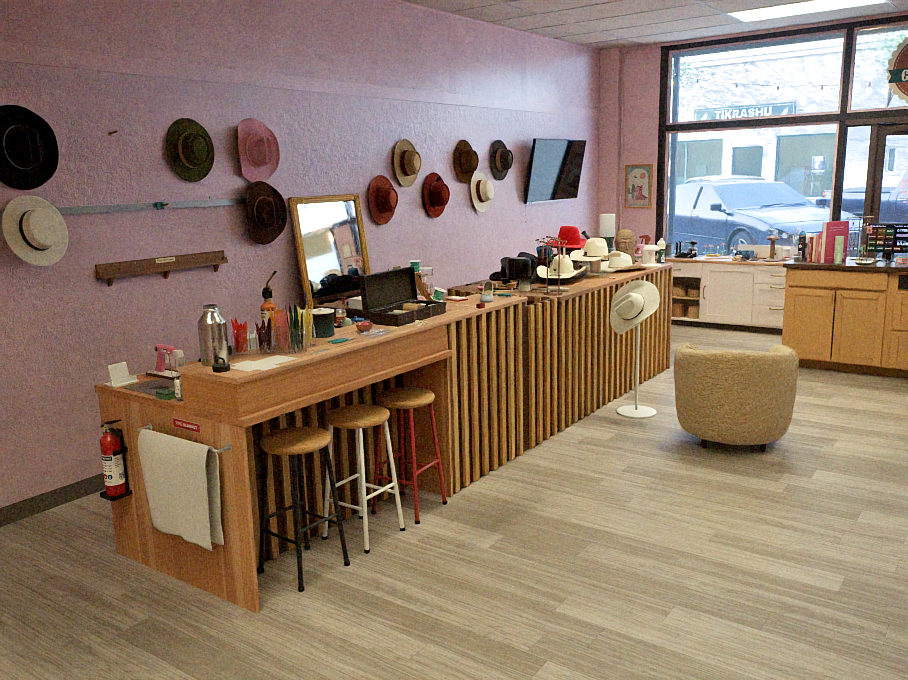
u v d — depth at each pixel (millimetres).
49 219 3999
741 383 4600
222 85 4927
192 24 4716
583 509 4078
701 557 3549
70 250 4243
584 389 5561
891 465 4567
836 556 3533
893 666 2766
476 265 7434
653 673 2750
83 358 4360
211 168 4891
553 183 8307
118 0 4333
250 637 3033
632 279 6050
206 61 4817
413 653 2899
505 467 4685
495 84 7394
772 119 8253
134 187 4509
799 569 3427
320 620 3132
